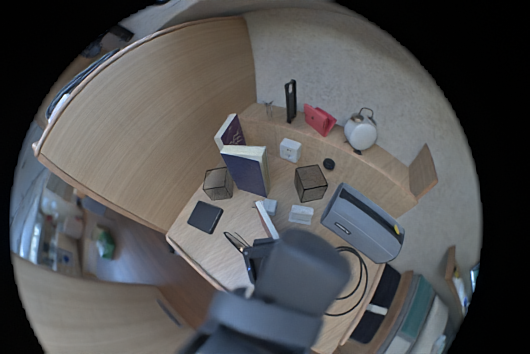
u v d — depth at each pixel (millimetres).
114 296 747
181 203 522
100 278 1667
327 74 260
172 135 344
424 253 361
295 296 82
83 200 1392
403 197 246
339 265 74
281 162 504
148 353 546
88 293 524
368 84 191
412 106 113
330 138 369
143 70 145
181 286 1317
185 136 382
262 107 489
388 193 288
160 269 1430
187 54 186
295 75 331
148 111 240
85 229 2380
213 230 468
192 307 1225
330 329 300
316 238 127
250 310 84
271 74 375
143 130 263
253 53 314
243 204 481
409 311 335
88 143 153
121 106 172
